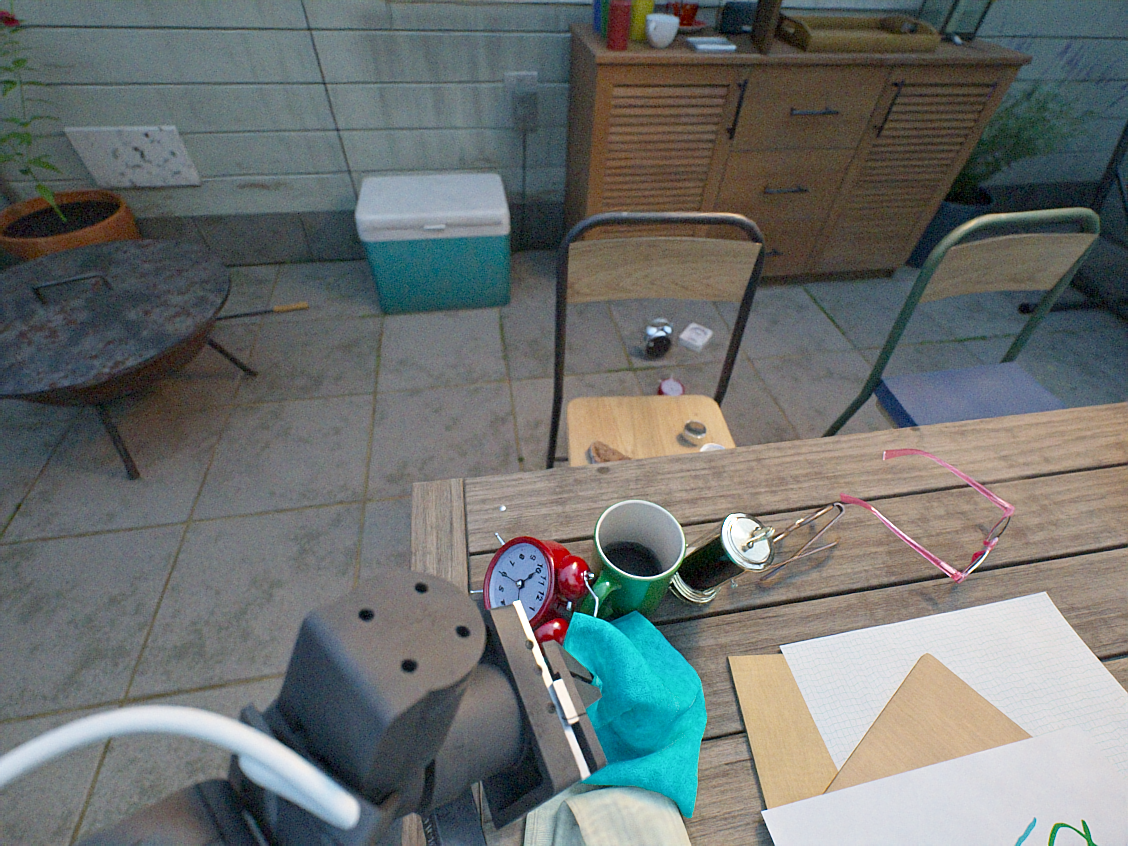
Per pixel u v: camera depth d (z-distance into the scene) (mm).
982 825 381
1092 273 2452
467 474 1502
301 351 1840
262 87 1759
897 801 390
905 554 545
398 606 214
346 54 1732
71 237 1637
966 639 482
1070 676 463
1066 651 480
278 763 169
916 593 515
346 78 1781
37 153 1786
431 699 190
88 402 1257
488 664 295
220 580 1255
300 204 2061
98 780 978
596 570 449
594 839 356
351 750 185
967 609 505
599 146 1668
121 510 1374
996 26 2021
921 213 2087
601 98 1565
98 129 1751
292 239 2162
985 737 422
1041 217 912
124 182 1880
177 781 982
